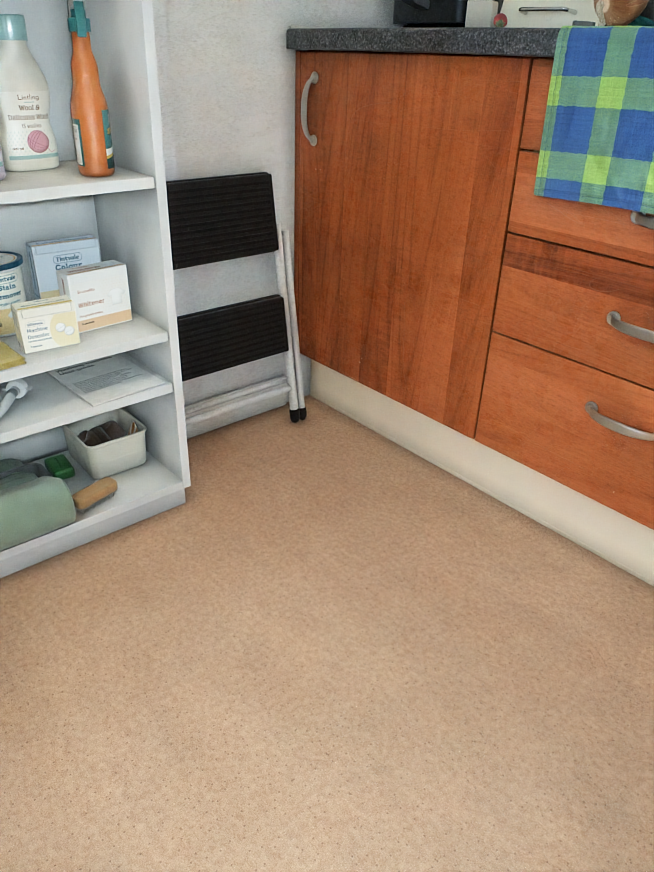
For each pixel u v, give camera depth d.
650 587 1.267
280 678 1.059
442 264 1.346
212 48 1.351
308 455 1.649
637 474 1.160
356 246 1.518
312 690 1.041
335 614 1.184
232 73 1.401
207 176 1.459
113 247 1.303
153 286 1.223
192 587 1.232
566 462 1.266
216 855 0.818
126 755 0.932
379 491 1.523
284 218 1.638
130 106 1.089
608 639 1.149
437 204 1.309
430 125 1.264
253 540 1.357
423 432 1.626
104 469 1.381
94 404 1.194
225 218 1.479
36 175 1.086
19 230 1.239
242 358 1.600
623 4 0.965
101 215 1.301
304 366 1.883
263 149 1.523
